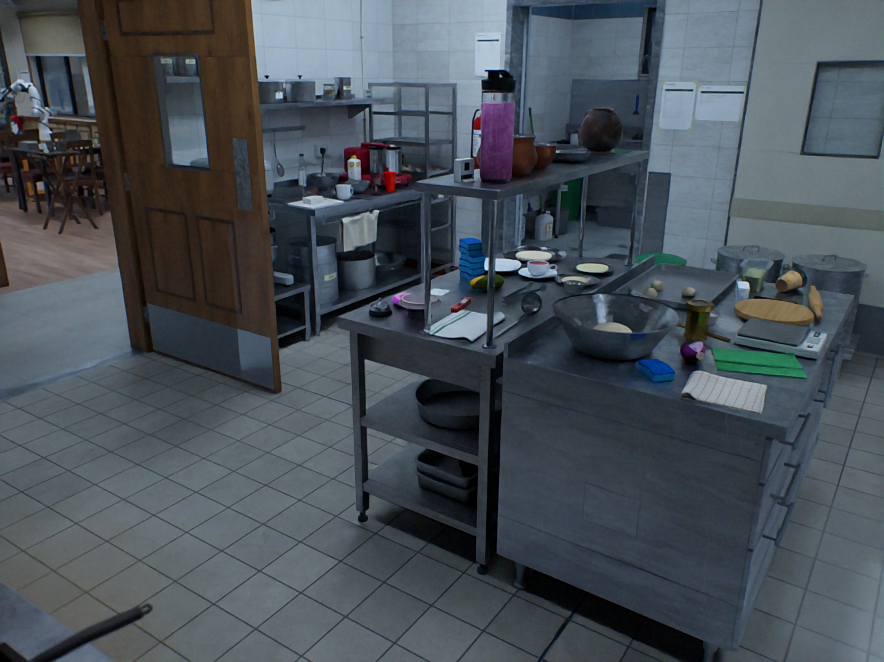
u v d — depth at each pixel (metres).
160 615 2.364
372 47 5.685
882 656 2.225
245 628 2.309
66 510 2.919
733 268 4.349
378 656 2.200
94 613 2.375
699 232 4.916
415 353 2.507
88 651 1.126
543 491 2.273
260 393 3.961
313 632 2.292
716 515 1.966
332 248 4.871
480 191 2.123
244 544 2.710
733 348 2.291
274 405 3.821
